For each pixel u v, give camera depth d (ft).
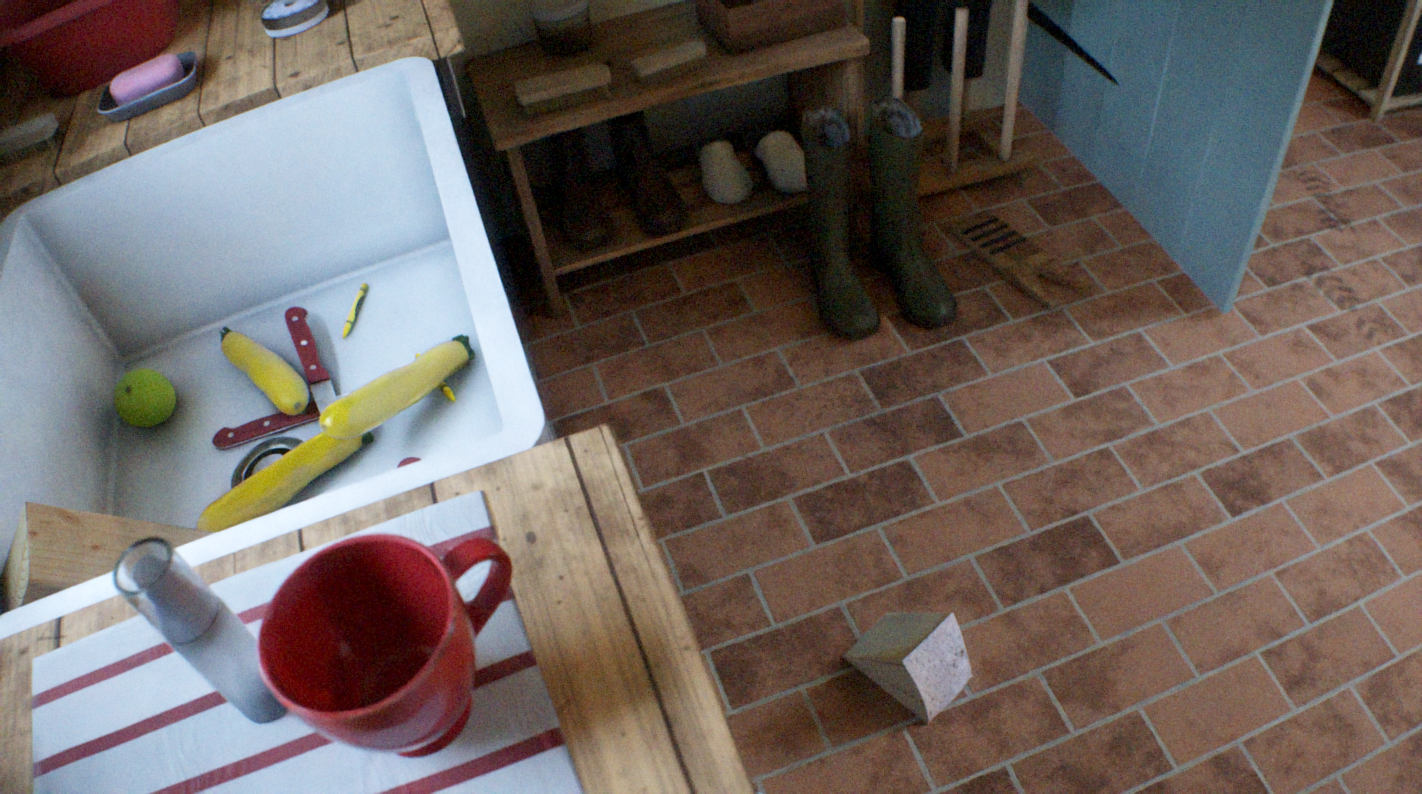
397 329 3.515
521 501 1.978
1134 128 6.307
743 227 7.063
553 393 6.294
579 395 6.259
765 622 5.189
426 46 3.290
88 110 3.364
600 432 2.060
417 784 1.642
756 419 5.990
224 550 2.030
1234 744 4.505
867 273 6.648
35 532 2.233
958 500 5.501
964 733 4.719
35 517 2.266
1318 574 4.972
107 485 3.223
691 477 5.787
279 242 3.518
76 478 3.005
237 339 3.427
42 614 1.987
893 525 5.451
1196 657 4.793
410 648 1.723
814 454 5.791
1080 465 5.553
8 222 3.013
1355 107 7.484
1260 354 5.911
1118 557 5.180
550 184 7.050
